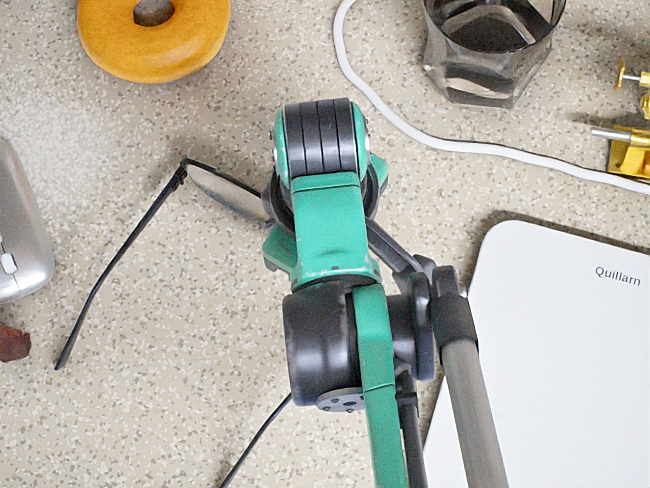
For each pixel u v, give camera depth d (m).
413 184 0.914
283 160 0.676
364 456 0.853
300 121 0.675
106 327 0.889
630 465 0.826
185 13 0.925
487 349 0.855
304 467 0.853
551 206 0.905
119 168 0.928
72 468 0.859
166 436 0.863
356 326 0.635
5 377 0.881
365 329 0.632
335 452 0.855
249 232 0.908
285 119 0.676
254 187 0.919
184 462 0.857
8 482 0.857
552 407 0.840
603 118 0.925
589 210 0.903
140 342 0.885
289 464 0.854
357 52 0.950
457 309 0.600
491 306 0.864
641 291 0.863
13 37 0.966
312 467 0.852
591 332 0.856
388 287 0.891
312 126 0.673
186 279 0.898
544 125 0.925
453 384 0.567
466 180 0.914
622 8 0.953
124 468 0.857
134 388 0.875
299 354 0.631
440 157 0.920
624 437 0.832
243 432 0.862
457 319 0.594
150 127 0.937
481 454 0.528
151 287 0.898
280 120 0.679
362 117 0.686
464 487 0.826
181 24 0.922
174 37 0.918
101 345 0.885
